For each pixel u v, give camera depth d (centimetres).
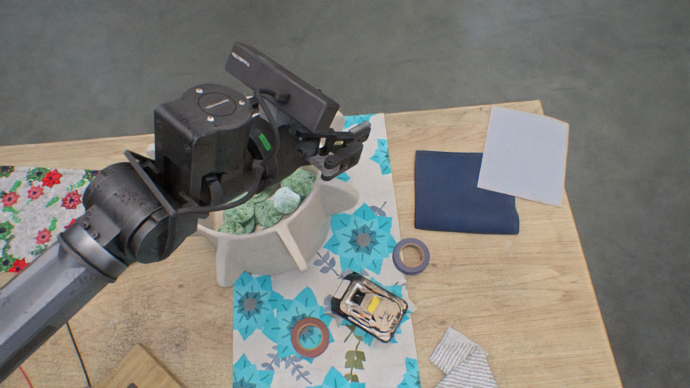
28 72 208.5
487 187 84.0
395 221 82.9
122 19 217.7
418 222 81.6
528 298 77.1
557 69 197.6
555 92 193.5
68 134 195.8
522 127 88.8
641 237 169.5
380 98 196.0
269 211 82.4
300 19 213.5
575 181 178.6
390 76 199.9
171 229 36.9
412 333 75.7
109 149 90.9
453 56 202.4
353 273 76.9
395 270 79.7
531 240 80.7
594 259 167.2
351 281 74.9
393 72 200.6
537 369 73.1
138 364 74.1
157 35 213.4
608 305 161.2
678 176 177.6
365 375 73.7
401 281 78.9
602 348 73.9
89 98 202.1
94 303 79.9
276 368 74.6
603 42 201.6
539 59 199.9
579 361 73.3
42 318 34.5
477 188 84.2
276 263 73.6
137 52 210.3
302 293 78.9
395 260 78.3
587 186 177.6
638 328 158.1
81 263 35.1
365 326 73.7
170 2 220.4
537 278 78.3
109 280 36.9
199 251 82.5
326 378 73.7
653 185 176.7
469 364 72.3
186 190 39.4
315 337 76.1
